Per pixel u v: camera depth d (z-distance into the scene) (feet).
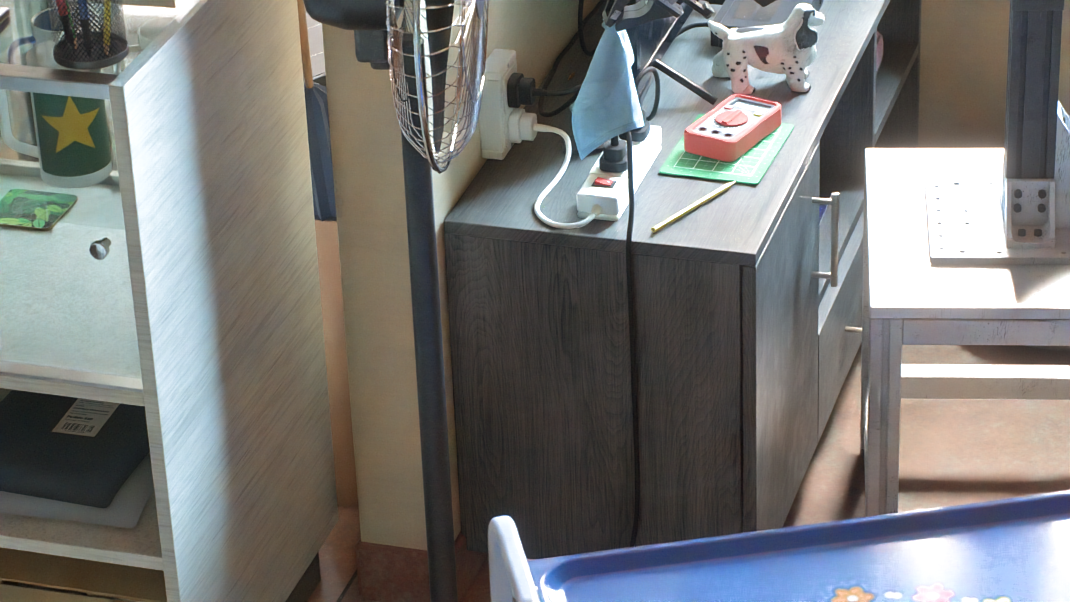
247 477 12.451
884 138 16.263
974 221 12.976
